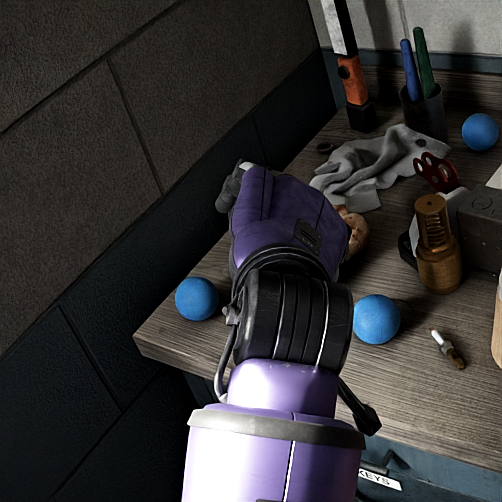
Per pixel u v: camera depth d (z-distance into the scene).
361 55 1.429
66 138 1.024
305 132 1.481
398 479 1.033
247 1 1.274
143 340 1.106
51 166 1.012
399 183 1.219
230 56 1.265
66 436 1.115
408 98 1.270
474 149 1.212
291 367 0.576
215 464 0.538
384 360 0.938
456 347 0.918
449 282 0.978
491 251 0.974
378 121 1.390
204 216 1.285
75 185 1.052
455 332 0.937
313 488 0.528
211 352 1.041
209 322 1.091
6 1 0.901
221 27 1.234
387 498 1.090
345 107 1.466
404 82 1.388
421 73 1.199
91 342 1.127
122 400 1.200
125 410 1.210
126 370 1.197
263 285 0.585
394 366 0.925
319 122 1.514
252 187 0.778
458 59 1.306
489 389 0.852
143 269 1.190
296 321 0.576
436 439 0.833
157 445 1.287
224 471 0.532
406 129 1.265
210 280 1.165
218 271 1.177
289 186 0.798
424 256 0.968
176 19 1.148
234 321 0.604
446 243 0.954
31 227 1.003
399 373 0.914
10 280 0.990
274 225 0.730
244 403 0.569
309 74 1.458
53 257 1.043
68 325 1.085
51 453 1.095
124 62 1.082
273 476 0.523
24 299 1.014
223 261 1.193
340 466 0.541
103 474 1.191
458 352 0.911
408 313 0.989
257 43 1.316
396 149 1.243
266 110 1.370
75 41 1.003
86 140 1.053
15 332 1.010
